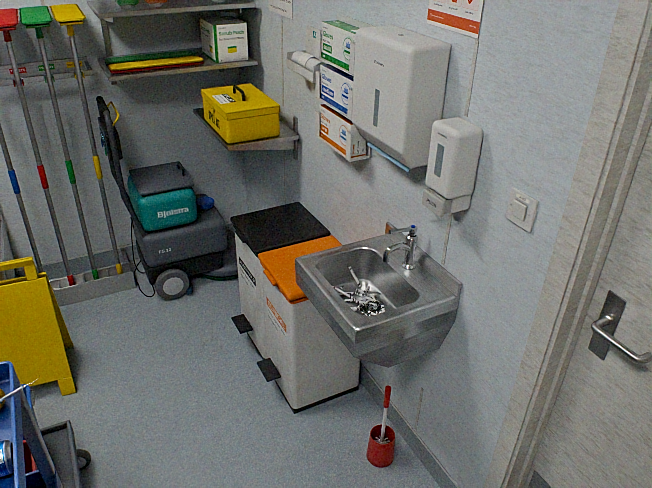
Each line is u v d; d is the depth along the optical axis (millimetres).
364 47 1544
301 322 2026
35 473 1365
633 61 974
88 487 1958
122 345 2602
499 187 1375
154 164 3003
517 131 1277
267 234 2282
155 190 2634
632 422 1252
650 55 970
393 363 1708
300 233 2294
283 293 1994
